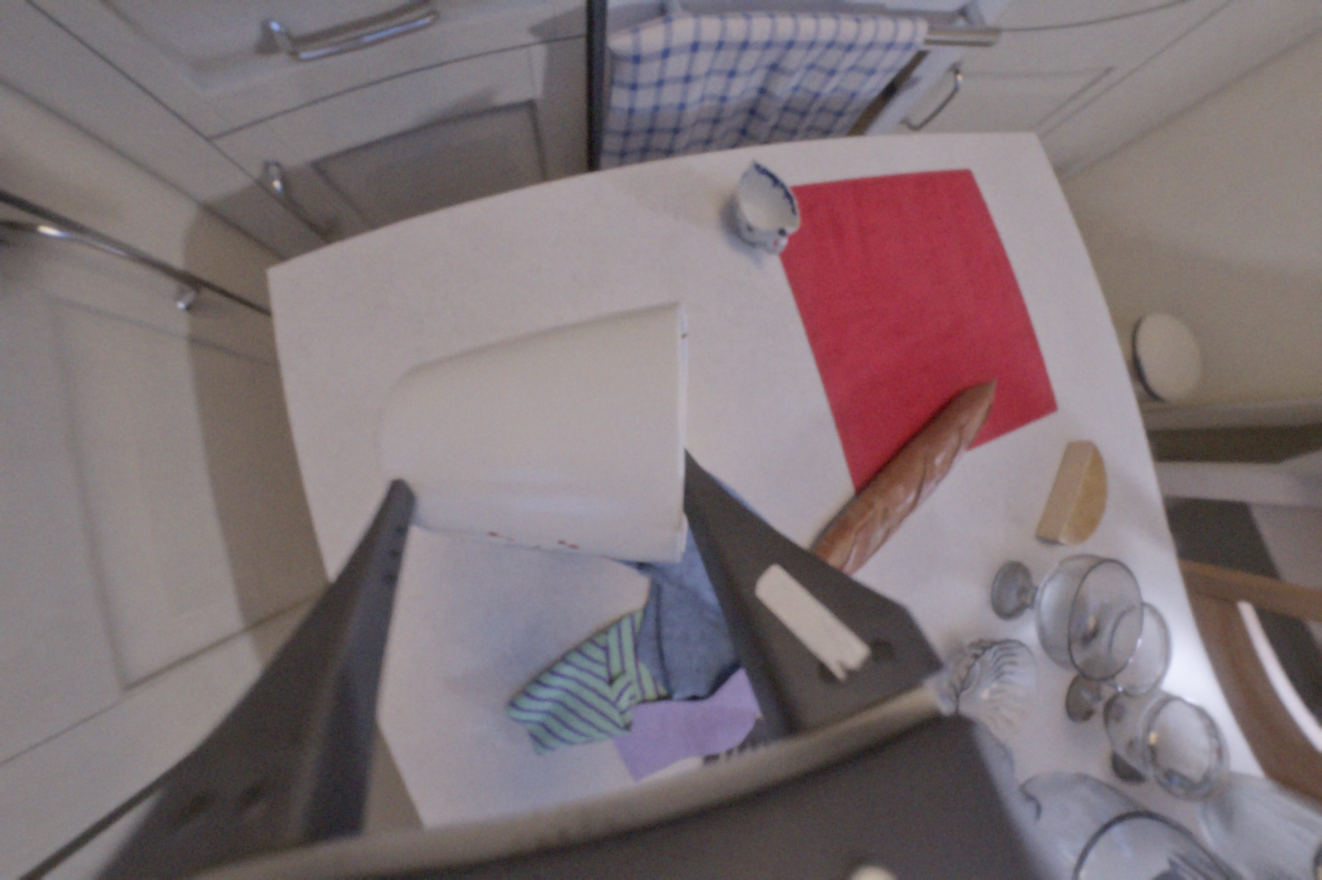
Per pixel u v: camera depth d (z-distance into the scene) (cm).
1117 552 39.9
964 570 37.0
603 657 32.5
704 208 36.5
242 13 24.4
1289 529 51.5
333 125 36.5
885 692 5.3
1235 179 74.9
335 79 31.7
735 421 35.3
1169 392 80.0
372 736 6.4
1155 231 86.6
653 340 9.6
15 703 18.3
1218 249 78.6
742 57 35.6
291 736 5.2
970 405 34.9
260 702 5.6
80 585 21.3
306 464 31.1
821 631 6.1
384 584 8.3
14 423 20.5
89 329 25.3
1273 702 44.3
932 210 39.5
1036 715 37.1
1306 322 72.7
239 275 43.5
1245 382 80.1
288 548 42.7
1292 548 51.8
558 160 54.9
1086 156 89.8
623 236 35.4
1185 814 38.6
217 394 37.3
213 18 24.2
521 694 30.6
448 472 10.3
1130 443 41.3
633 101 38.9
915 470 33.7
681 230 36.1
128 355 27.7
